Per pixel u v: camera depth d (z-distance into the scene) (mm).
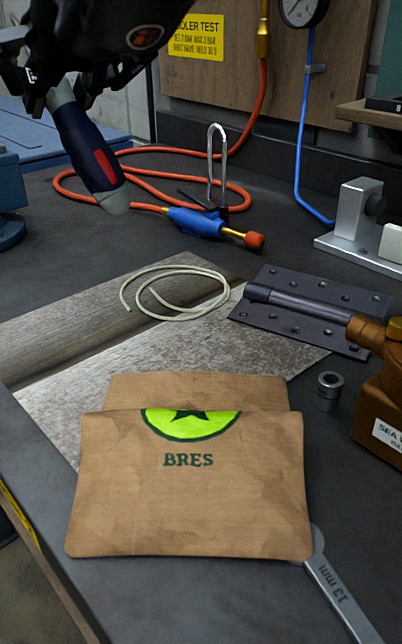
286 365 478
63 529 342
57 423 421
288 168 904
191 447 341
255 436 348
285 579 310
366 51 741
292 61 833
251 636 283
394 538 331
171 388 451
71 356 496
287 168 906
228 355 492
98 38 287
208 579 311
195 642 281
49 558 346
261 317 536
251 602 299
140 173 965
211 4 915
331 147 865
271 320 531
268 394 443
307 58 779
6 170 690
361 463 383
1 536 1307
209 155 716
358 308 532
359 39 733
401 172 744
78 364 486
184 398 440
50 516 350
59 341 518
